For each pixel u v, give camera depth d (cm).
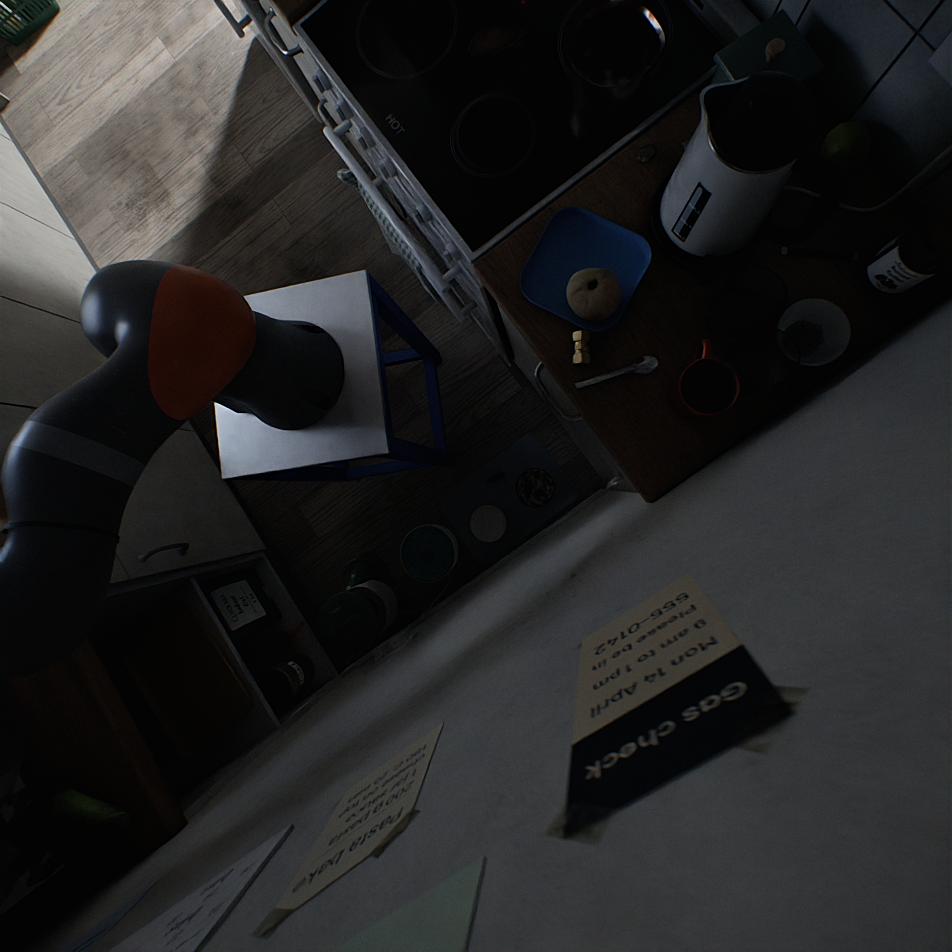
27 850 73.3
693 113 79.8
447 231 85.8
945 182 69.0
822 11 69.0
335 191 188.0
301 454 107.0
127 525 122.5
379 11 89.7
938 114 64.6
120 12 206.7
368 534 178.5
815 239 76.0
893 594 19.5
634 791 18.7
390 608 159.6
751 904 12.4
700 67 80.6
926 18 59.3
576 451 169.2
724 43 80.4
